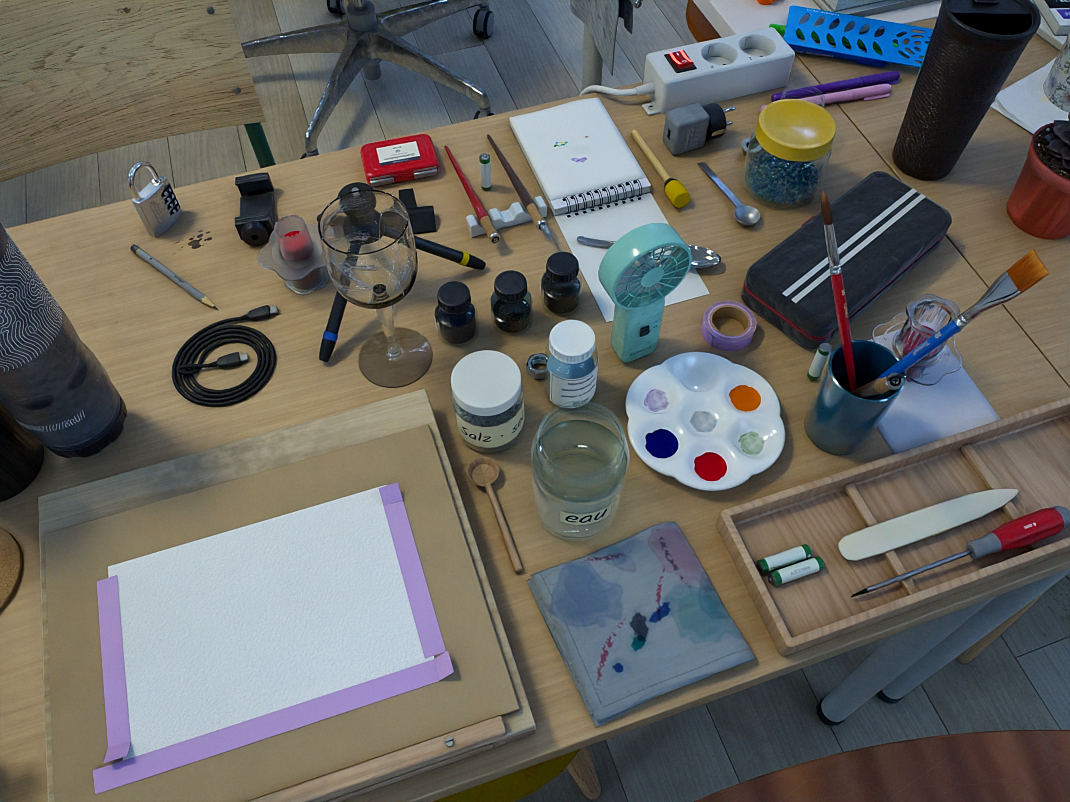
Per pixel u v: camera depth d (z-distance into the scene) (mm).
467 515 684
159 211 841
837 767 559
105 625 603
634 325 718
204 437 726
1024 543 640
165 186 837
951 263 825
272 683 579
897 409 732
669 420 711
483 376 673
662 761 1274
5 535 673
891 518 673
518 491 695
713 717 1308
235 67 1070
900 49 990
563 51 2220
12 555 663
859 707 1313
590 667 609
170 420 736
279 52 2058
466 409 667
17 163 1067
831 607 634
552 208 863
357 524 644
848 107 953
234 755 555
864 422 663
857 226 796
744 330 763
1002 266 822
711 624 620
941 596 632
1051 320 785
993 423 697
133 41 1023
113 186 1964
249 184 872
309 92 2140
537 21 2294
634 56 2206
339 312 755
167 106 1087
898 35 1026
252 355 773
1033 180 806
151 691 577
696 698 604
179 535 641
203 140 2046
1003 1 771
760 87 962
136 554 633
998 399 738
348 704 572
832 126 818
